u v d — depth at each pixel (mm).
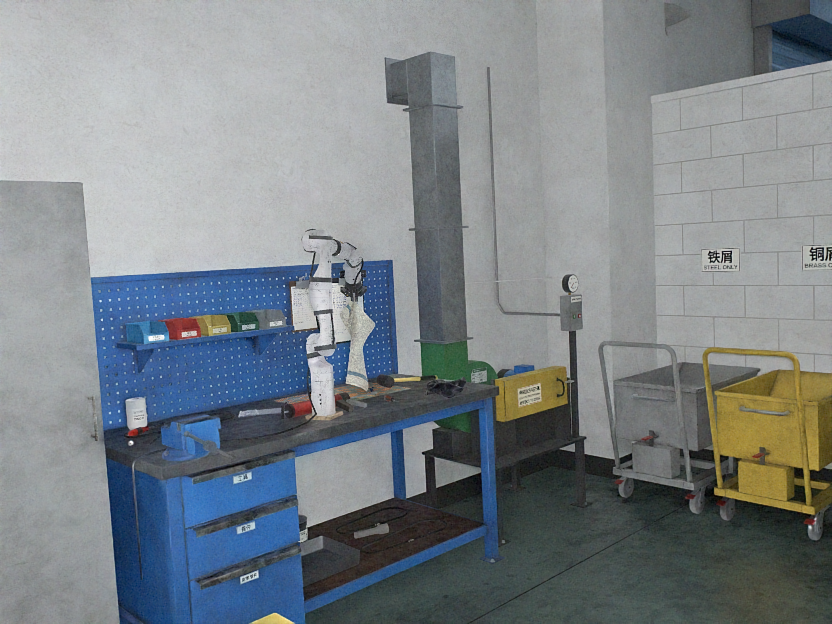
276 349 3649
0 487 2438
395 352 4160
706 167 4830
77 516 2606
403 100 4197
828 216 4345
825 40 7856
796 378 3555
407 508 3988
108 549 2682
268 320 3406
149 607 2860
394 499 4143
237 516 2700
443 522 3742
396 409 3234
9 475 2455
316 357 3135
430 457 4231
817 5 6977
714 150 4783
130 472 2771
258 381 3585
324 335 3072
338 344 3905
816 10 6963
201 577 2631
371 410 3239
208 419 2564
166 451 2602
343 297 3885
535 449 4187
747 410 3862
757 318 4687
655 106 5040
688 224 4951
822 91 4307
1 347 2429
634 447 4362
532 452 4129
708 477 4235
